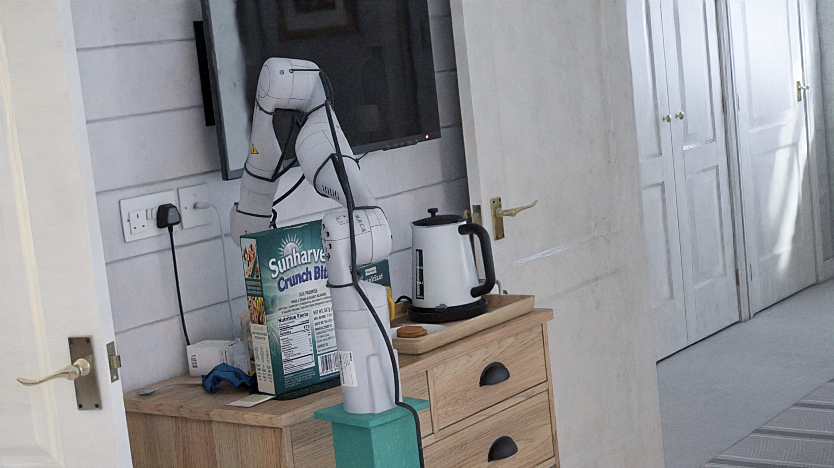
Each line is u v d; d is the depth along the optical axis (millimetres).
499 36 3643
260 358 2723
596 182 4038
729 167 6626
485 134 3583
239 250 3166
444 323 3203
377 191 3538
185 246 3044
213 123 3098
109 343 2123
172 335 3012
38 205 2103
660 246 6123
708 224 6472
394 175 3589
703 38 6443
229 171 2946
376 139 3313
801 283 7276
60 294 2116
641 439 4248
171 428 2776
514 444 3140
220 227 3018
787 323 6598
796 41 7225
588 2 4006
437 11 3727
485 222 3581
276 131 3053
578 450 3951
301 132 2547
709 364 5999
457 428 3009
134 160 2931
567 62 3911
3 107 2102
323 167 2483
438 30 3730
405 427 2428
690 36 6334
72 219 2090
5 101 2099
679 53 6261
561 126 3884
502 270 3643
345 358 2395
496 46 3637
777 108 7049
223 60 2931
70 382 2135
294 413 2601
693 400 5477
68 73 2059
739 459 4692
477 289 3223
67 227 2095
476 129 3551
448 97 3764
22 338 2149
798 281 7247
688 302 6320
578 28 3961
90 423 2137
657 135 6111
